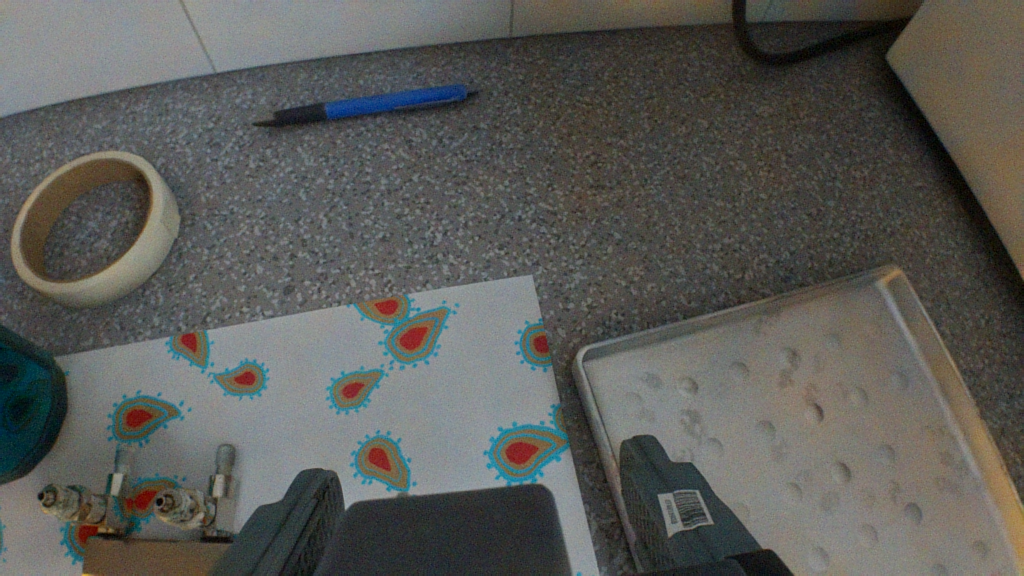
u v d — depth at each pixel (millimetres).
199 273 279
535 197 316
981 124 312
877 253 318
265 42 329
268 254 287
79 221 286
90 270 274
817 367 279
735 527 115
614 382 268
